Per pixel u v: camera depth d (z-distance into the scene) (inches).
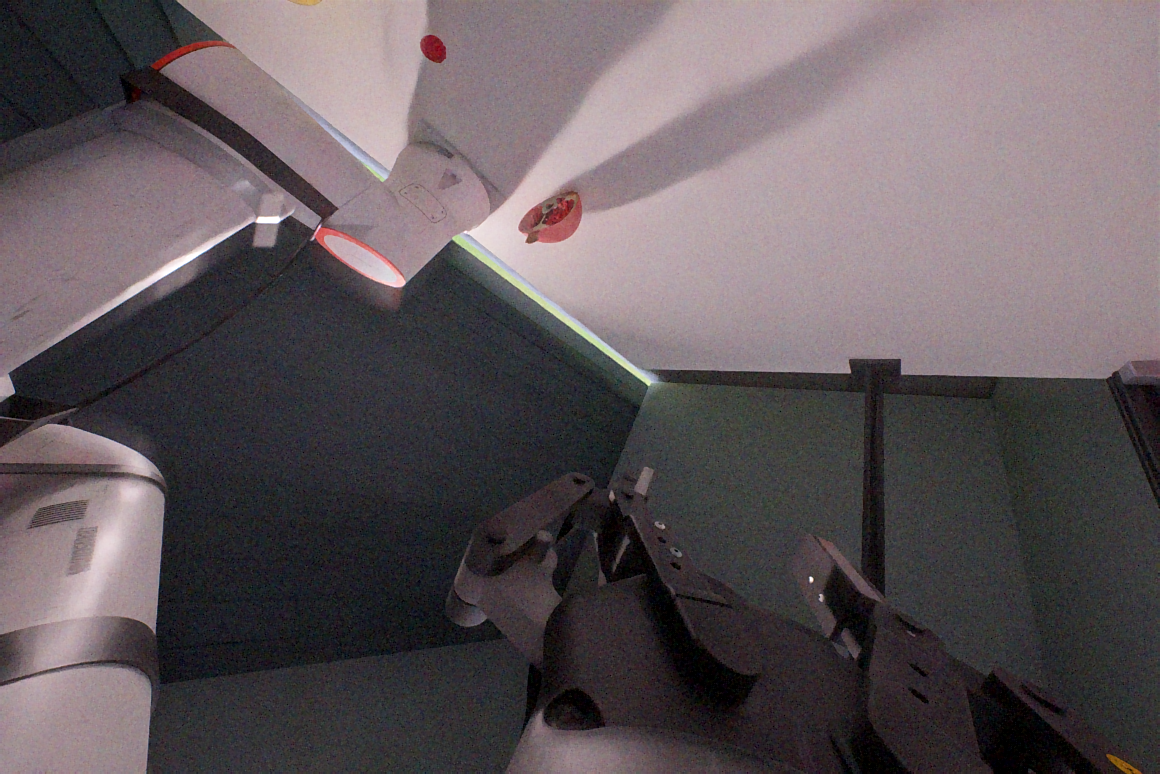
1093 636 27.76
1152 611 20.63
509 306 77.95
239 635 44.82
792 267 14.85
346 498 54.08
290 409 49.34
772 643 2.37
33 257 7.43
